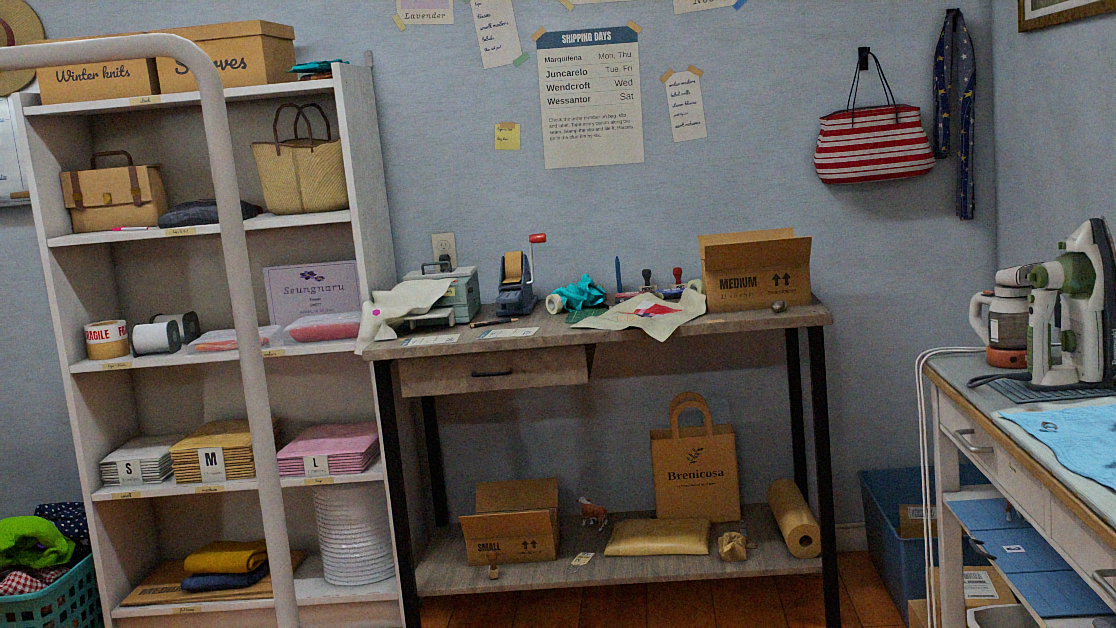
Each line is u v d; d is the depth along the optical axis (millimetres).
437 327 3149
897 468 3468
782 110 3341
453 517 3638
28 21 3429
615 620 3226
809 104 3333
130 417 3554
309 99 3391
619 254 3450
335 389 3547
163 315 3410
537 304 3379
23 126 3096
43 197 3156
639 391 3522
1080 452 1621
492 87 3386
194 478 3280
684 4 3305
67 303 3235
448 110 3407
